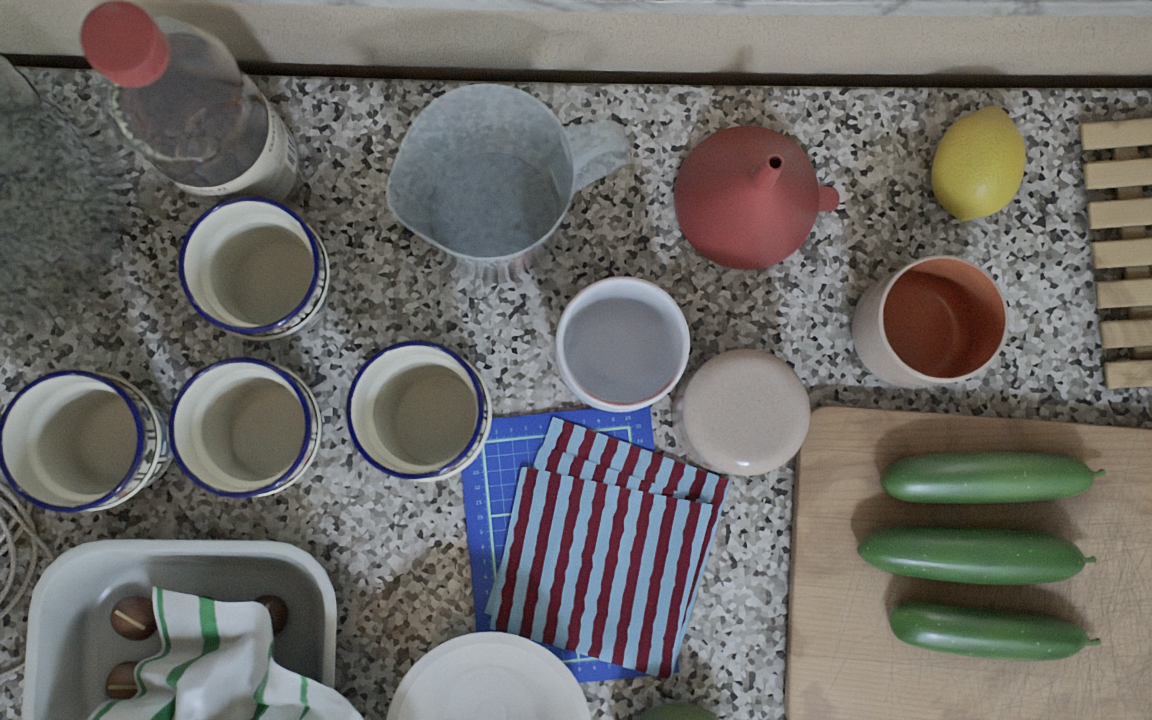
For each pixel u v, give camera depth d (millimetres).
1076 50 877
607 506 884
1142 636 873
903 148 915
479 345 900
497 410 897
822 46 870
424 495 892
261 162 782
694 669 884
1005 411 900
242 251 871
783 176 857
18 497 889
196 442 811
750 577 889
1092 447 883
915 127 916
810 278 907
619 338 895
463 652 834
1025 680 870
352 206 908
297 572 865
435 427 888
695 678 883
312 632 877
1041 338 905
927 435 882
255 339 817
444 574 887
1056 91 919
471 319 902
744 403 819
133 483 796
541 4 713
